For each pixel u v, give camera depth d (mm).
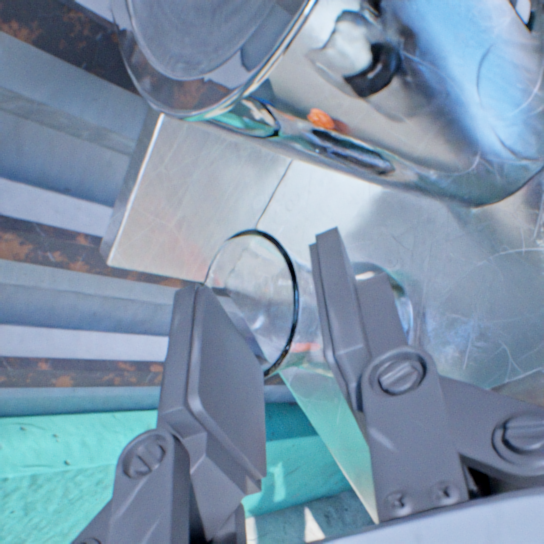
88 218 340
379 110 123
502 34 125
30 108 267
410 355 79
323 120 120
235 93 106
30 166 305
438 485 63
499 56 130
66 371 406
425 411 71
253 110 112
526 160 182
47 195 320
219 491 95
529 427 68
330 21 95
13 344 391
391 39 105
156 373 469
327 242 98
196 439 92
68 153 310
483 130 150
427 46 112
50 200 321
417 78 118
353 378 85
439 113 133
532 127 166
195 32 116
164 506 78
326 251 96
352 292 89
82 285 362
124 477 85
